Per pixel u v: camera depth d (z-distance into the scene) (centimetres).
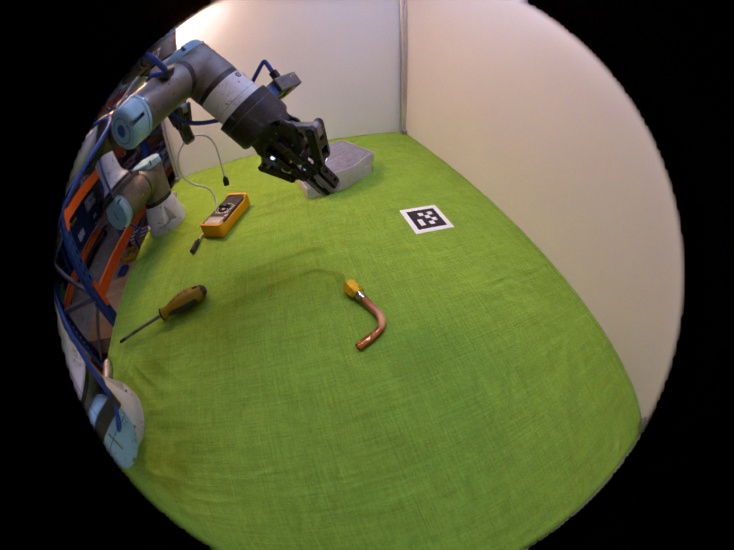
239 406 31.2
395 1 59.7
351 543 19.0
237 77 22.6
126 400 24.8
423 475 25.4
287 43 65.3
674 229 15.9
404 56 78.2
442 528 19.9
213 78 20.8
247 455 26.5
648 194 21.3
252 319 41.3
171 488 19.8
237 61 63.9
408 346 38.0
